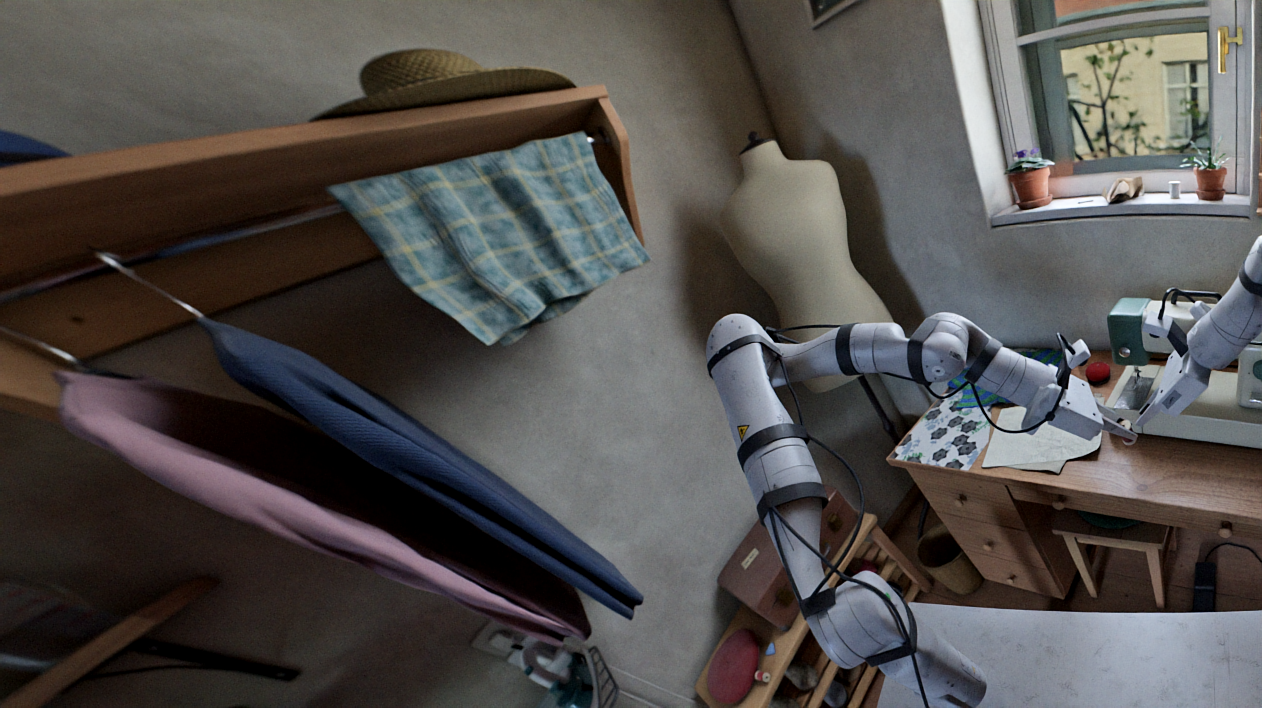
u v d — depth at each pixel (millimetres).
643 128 399
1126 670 650
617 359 530
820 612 369
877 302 1026
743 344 367
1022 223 968
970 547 1293
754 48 524
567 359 411
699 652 822
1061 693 626
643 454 644
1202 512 813
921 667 470
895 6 502
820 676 1176
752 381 372
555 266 276
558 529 377
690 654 789
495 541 274
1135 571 1581
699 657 820
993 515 1086
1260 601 1468
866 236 1037
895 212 965
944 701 532
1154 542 1123
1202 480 856
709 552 879
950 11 538
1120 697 620
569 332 402
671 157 492
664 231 554
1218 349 547
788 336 887
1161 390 622
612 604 380
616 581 393
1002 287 1123
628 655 588
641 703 603
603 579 367
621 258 383
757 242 662
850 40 555
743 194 595
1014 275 1085
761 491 360
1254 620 695
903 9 510
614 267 377
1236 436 888
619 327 516
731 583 865
